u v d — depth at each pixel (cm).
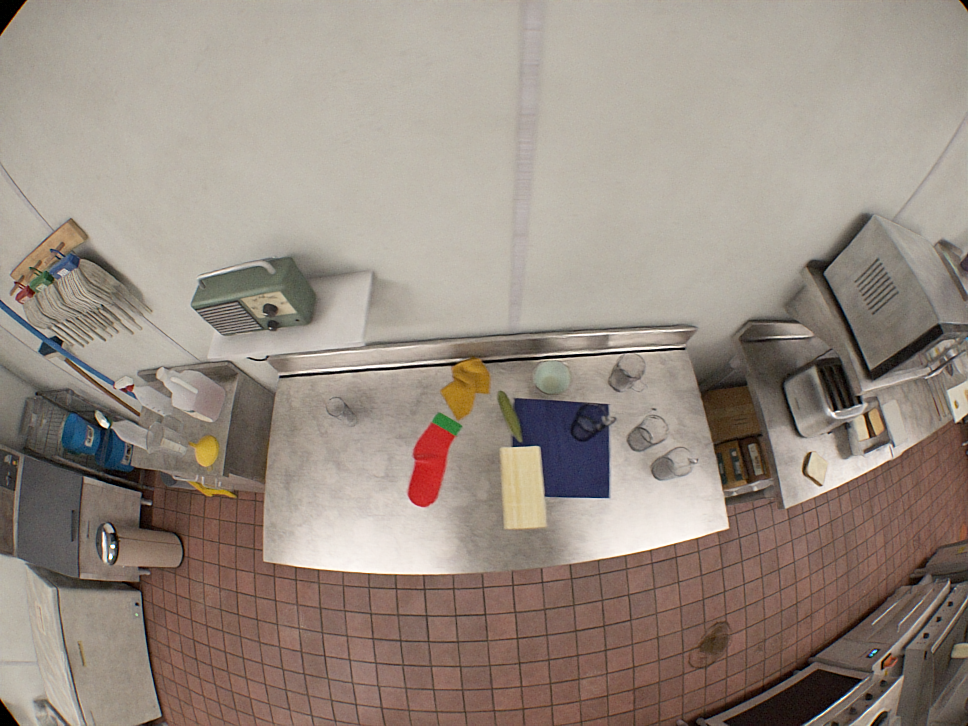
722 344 129.2
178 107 32.0
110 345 87.6
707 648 135.0
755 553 157.7
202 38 23.6
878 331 59.1
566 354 118.3
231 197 52.7
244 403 118.6
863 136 37.2
